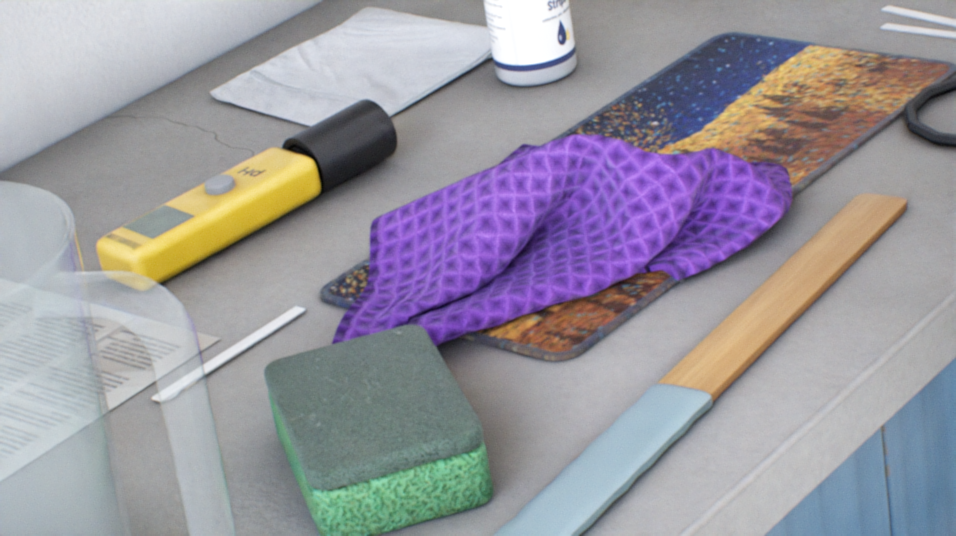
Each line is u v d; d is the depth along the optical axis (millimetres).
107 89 1252
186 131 1210
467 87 1205
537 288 955
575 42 1238
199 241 1052
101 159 1194
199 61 1300
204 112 1231
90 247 1097
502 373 926
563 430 879
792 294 938
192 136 1203
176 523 862
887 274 951
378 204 1091
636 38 1230
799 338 914
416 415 841
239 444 908
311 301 1010
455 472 829
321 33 1312
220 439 914
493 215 977
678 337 930
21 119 1210
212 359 971
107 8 1241
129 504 880
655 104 1140
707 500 821
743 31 1215
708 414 873
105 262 1050
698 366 897
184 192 1139
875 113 1090
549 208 989
